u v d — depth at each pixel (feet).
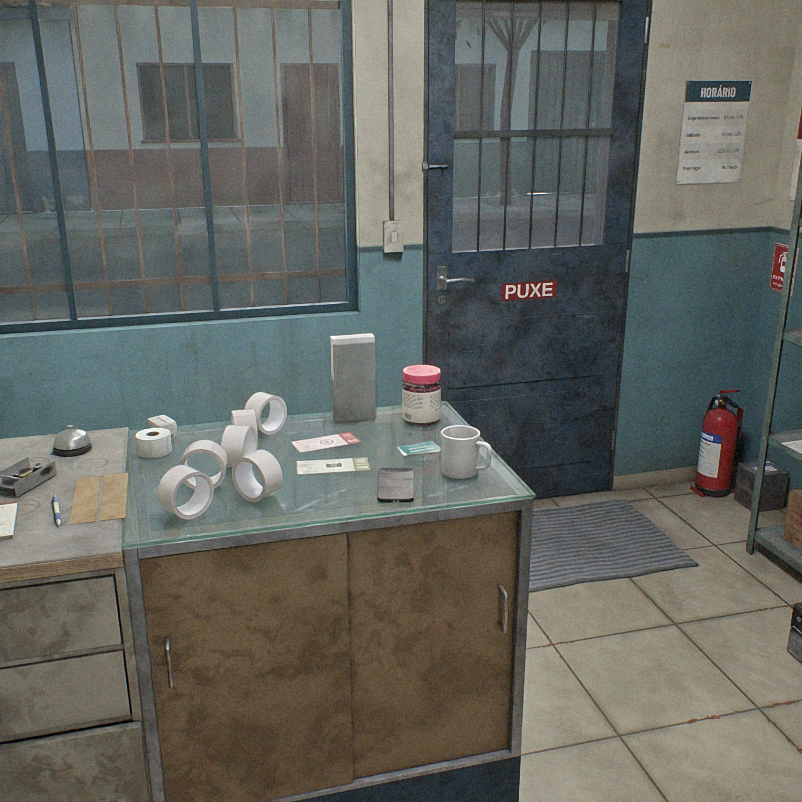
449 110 10.823
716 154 11.902
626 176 11.696
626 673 9.107
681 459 13.368
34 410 10.675
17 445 6.760
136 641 5.494
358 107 10.524
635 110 11.438
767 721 8.417
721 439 12.689
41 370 10.547
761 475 11.045
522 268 11.730
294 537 5.547
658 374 12.785
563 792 7.578
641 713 8.527
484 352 11.962
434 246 11.322
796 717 8.470
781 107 11.943
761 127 11.961
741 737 8.211
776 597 10.453
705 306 12.625
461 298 11.643
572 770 7.820
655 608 10.239
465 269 11.529
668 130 11.630
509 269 11.687
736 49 11.516
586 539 11.771
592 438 12.841
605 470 13.092
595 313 12.207
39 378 10.571
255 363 11.193
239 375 11.189
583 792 7.577
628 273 12.150
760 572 10.991
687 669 9.167
